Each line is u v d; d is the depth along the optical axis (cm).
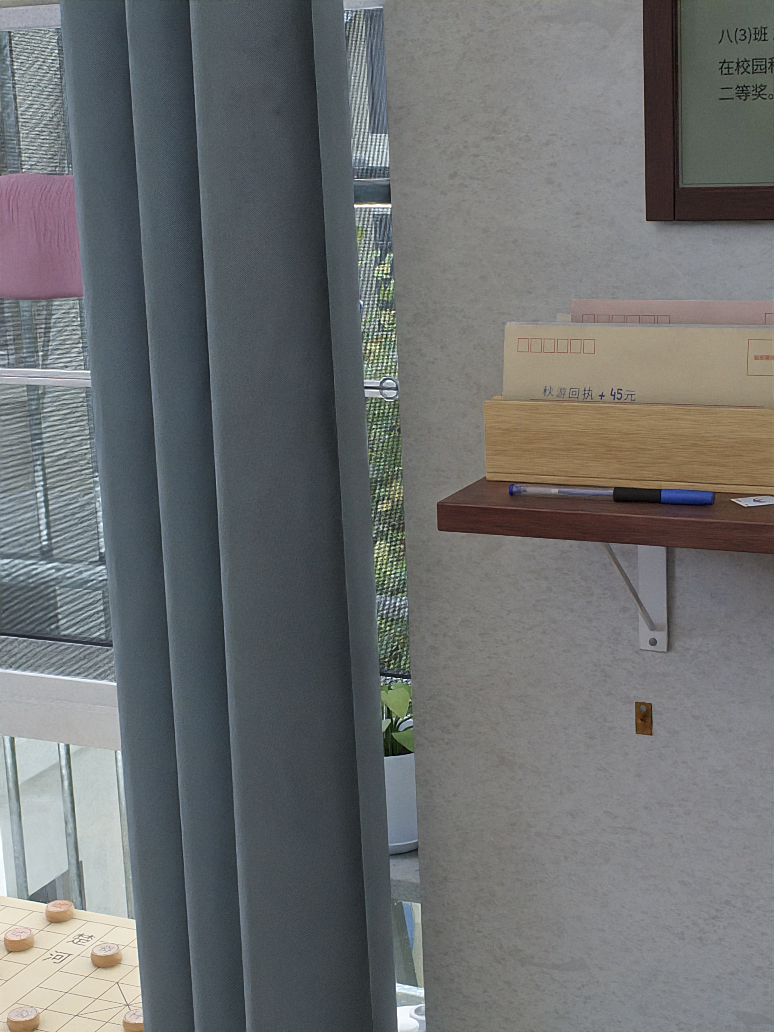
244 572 147.6
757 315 134.7
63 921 233.8
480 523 132.4
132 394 151.3
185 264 146.5
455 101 147.4
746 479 131.5
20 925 233.2
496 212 148.0
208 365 149.8
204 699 153.8
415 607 159.1
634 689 152.1
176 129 144.1
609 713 153.5
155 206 143.4
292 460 150.1
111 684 236.2
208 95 138.6
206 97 138.5
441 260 150.9
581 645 153.2
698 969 155.3
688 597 148.3
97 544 233.2
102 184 146.5
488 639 156.8
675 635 149.5
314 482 152.4
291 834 155.2
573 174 144.5
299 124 146.6
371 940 157.8
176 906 161.9
